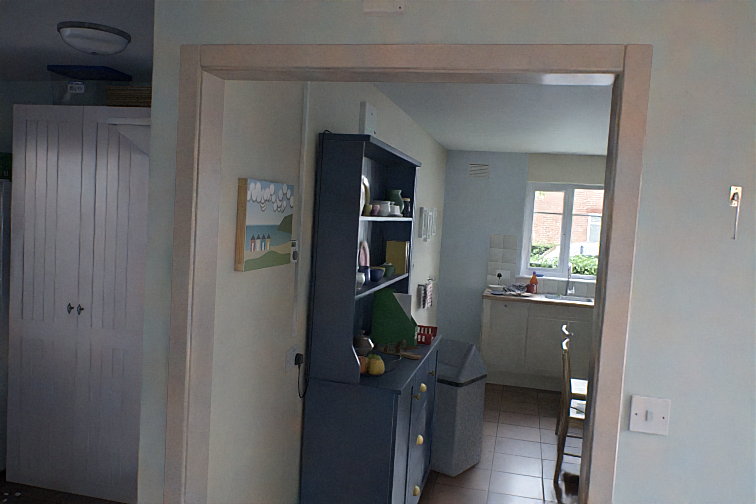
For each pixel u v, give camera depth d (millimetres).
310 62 1584
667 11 1402
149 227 1731
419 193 5292
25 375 3507
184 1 1671
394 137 4178
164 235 1722
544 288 6640
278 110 2261
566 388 3947
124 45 2768
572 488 3936
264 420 2350
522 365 6188
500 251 6725
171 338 1717
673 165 1416
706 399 1426
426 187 5626
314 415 2730
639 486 1469
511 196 6674
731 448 1419
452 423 3956
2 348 3554
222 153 1876
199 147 1681
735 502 1423
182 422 1723
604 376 1460
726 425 1419
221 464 2026
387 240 3906
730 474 1423
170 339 1718
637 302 1449
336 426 2709
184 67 1665
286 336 2508
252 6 1627
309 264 2712
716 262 1406
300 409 2739
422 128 5198
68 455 3464
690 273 1419
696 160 1404
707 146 1397
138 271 3302
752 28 1365
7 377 3605
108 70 3497
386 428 2658
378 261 3848
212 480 1972
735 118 1382
